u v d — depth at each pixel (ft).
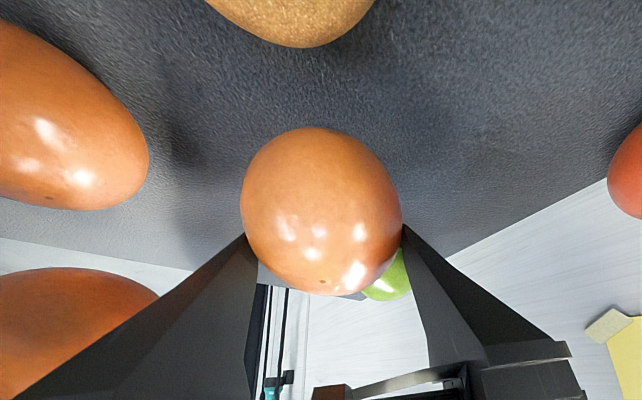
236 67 0.383
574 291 0.809
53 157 0.310
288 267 0.281
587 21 0.348
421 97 0.437
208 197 0.656
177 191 0.630
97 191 0.365
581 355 0.769
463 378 0.247
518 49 0.376
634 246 0.704
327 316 2.647
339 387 0.228
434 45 0.367
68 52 0.357
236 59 0.373
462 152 0.553
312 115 0.459
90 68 0.376
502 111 0.467
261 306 6.589
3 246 4.871
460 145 0.535
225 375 0.287
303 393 2.918
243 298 0.317
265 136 0.495
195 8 0.320
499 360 0.195
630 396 0.658
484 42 0.366
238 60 0.374
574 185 0.672
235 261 0.296
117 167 0.366
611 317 0.712
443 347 0.293
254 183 0.257
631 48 0.381
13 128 0.281
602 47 0.378
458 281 0.262
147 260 0.987
